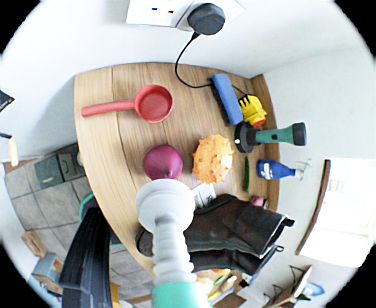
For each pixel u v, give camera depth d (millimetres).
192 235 185
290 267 290
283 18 71
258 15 87
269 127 413
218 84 268
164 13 77
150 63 219
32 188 409
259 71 346
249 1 61
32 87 66
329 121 190
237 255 195
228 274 403
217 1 61
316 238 278
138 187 212
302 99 264
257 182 429
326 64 120
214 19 82
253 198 392
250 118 330
